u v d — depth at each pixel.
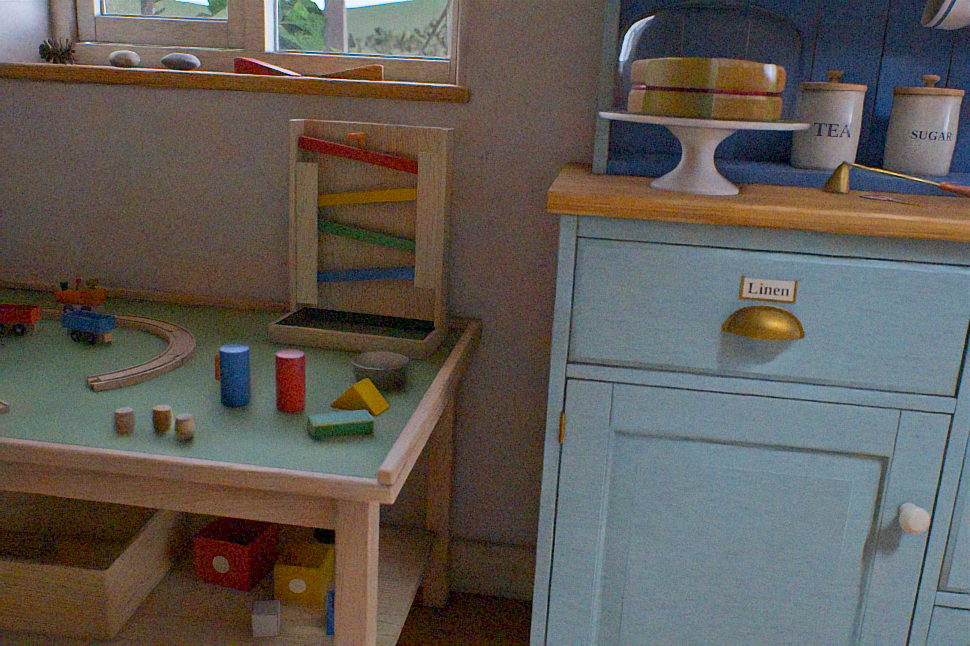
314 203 1.539
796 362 1.147
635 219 1.132
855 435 1.160
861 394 1.145
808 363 1.145
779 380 1.167
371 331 1.587
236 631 1.375
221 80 1.615
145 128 1.684
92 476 1.119
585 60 1.535
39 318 1.498
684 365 1.169
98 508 1.590
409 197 1.506
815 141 1.368
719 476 1.202
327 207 1.575
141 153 1.697
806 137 1.377
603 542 1.257
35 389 1.248
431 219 1.500
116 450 1.067
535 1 1.524
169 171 1.698
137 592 1.413
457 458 1.758
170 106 1.666
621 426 1.204
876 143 1.489
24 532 1.614
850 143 1.365
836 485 1.182
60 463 1.068
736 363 1.159
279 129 1.646
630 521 1.238
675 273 1.141
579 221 1.143
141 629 1.368
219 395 1.262
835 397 1.151
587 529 1.248
